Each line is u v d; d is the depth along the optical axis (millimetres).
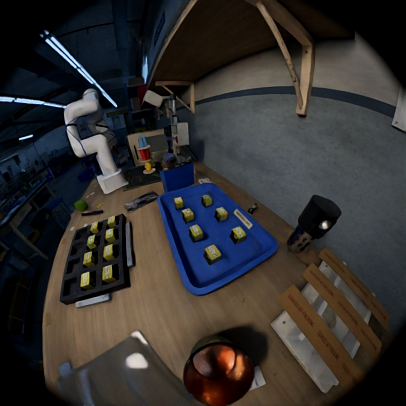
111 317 167
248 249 292
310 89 157
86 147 389
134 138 803
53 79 741
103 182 500
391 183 81
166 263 271
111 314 172
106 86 3277
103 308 177
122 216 368
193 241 302
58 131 4076
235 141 479
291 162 301
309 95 167
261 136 359
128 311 183
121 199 487
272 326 154
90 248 272
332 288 143
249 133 398
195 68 361
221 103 452
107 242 302
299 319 123
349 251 193
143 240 322
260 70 235
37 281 661
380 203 111
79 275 205
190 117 753
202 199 426
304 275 178
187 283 208
